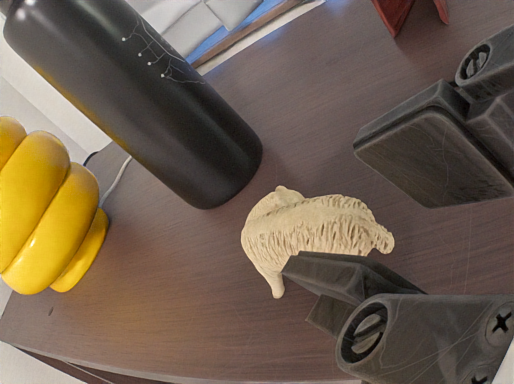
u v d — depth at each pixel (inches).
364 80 9.56
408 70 8.51
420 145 2.89
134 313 9.83
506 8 7.12
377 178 7.11
